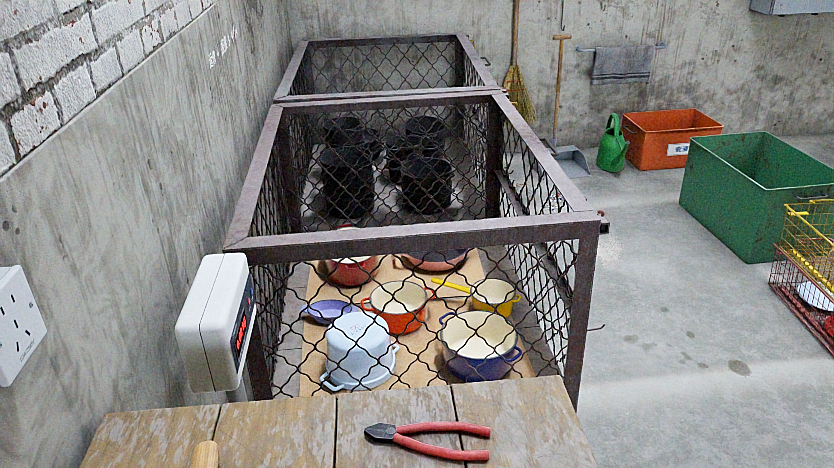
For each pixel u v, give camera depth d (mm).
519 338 2053
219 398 1498
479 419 821
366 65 3509
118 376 949
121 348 967
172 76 1310
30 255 733
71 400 804
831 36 3671
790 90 3815
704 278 2584
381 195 3041
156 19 1242
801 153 2819
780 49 3682
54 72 824
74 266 837
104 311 918
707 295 2479
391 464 761
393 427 799
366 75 3536
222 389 1082
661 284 2555
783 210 2551
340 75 3523
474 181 3152
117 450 791
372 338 1841
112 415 845
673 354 2178
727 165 2731
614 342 2245
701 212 2971
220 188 1649
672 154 3515
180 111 1349
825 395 1983
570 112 3755
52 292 776
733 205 2716
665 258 2728
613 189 3348
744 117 3875
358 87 3565
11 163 712
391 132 3714
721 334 2265
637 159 3561
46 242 771
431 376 1907
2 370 591
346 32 3412
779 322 2315
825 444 1812
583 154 3567
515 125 2094
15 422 680
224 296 1087
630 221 3031
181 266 1285
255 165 1856
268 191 2134
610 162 3520
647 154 3496
